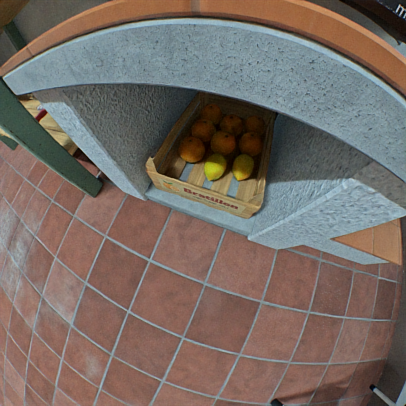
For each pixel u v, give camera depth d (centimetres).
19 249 39.0
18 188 49.8
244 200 41.8
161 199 42.7
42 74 7.5
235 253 40.9
